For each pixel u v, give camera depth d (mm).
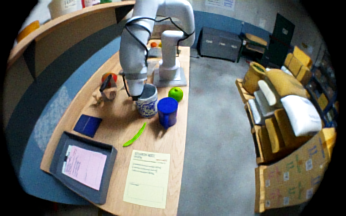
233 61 2764
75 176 309
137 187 334
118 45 879
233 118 1585
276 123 958
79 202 426
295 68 1079
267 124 1068
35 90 242
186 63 862
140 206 288
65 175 308
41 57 236
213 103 1781
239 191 915
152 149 435
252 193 858
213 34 2348
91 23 484
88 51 552
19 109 154
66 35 340
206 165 1172
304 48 1448
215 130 1467
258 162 1069
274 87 992
